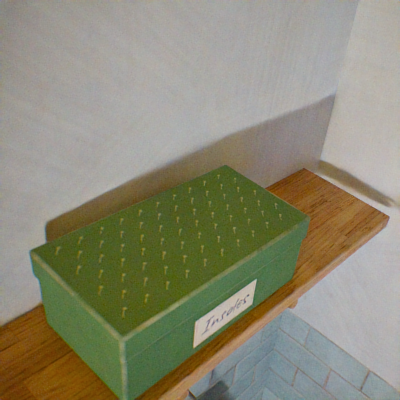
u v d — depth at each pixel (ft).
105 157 1.558
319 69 2.298
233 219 1.681
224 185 1.835
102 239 1.495
